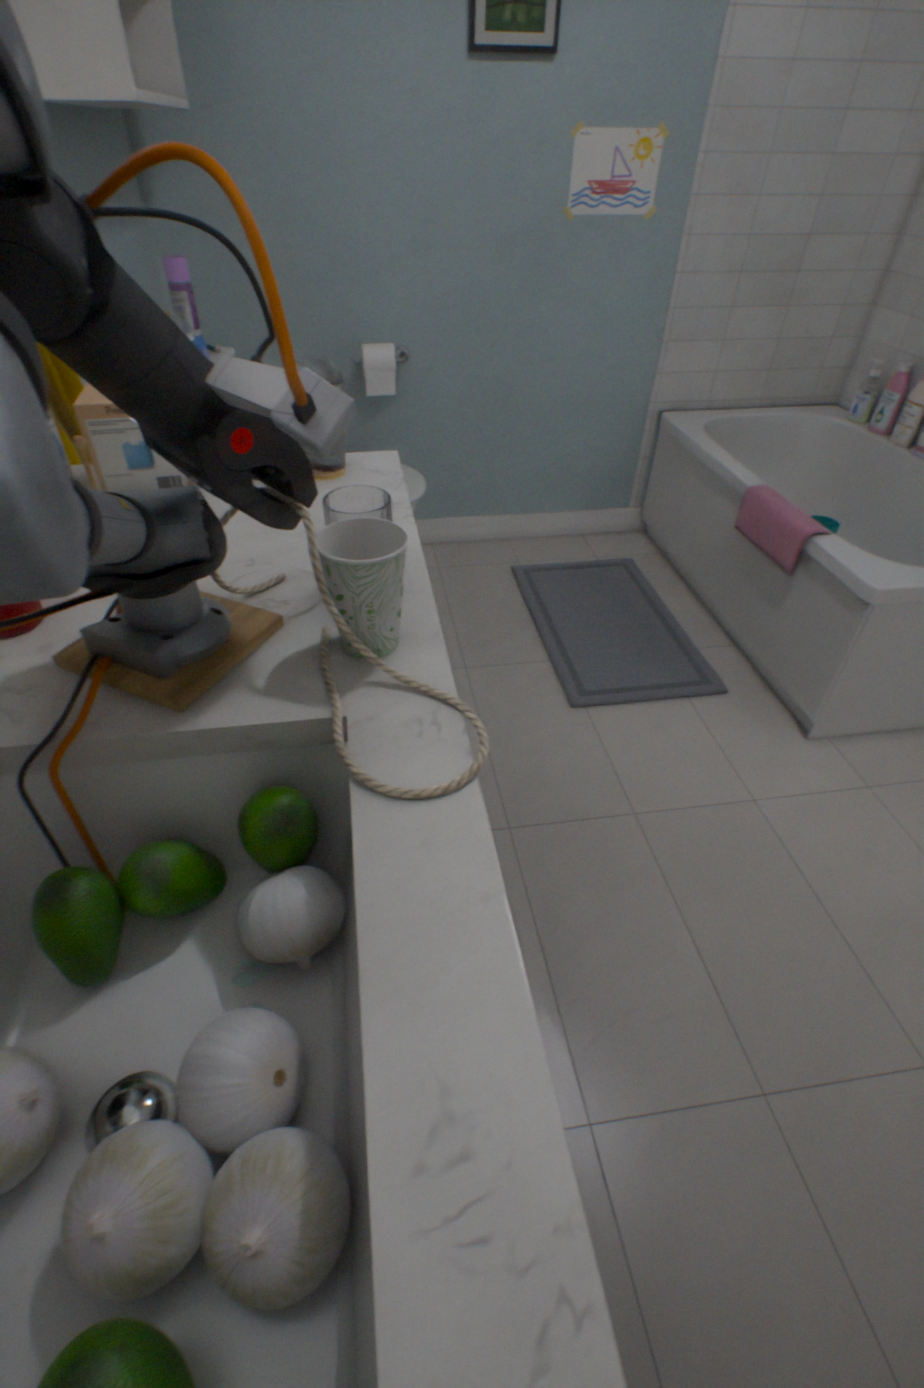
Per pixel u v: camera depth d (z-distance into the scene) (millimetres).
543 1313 274
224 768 572
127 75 1106
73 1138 460
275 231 1897
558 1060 1148
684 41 1766
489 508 2541
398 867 439
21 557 203
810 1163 1036
